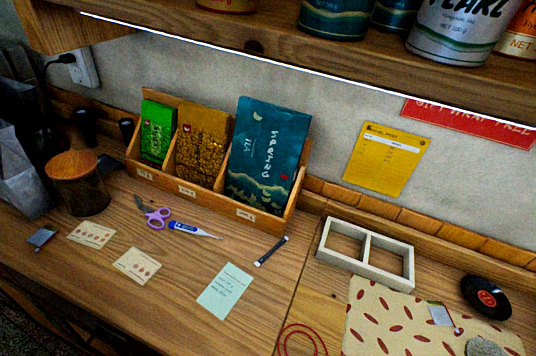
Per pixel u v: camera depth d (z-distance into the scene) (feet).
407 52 1.009
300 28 1.075
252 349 1.584
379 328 1.749
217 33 1.138
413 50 0.991
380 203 2.160
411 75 0.952
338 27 0.987
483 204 1.881
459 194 1.907
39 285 1.899
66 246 1.939
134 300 1.716
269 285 1.886
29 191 1.953
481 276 2.094
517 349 1.743
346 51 0.988
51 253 1.888
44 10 1.493
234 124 2.132
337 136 2.013
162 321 1.644
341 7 0.946
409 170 1.933
